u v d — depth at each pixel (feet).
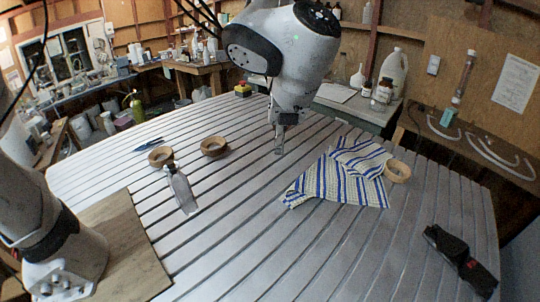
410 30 2.678
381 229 1.137
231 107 2.911
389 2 2.691
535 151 1.347
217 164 1.781
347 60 3.995
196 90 7.745
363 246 1.088
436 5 2.085
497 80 1.653
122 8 7.543
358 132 2.240
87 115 7.769
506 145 1.679
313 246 1.093
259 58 0.811
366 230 1.147
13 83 4.694
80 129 7.080
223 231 1.197
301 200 1.368
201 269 0.971
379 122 2.326
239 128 2.348
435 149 3.002
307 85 0.924
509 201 2.025
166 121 2.615
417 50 2.757
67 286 0.610
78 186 1.488
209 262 1.012
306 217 1.306
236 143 2.072
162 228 1.191
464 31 1.786
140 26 8.778
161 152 1.895
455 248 0.835
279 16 0.679
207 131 2.306
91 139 7.439
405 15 2.603
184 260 1.010
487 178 2.239
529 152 1.448
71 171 1.652
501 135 1.844
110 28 7.321
